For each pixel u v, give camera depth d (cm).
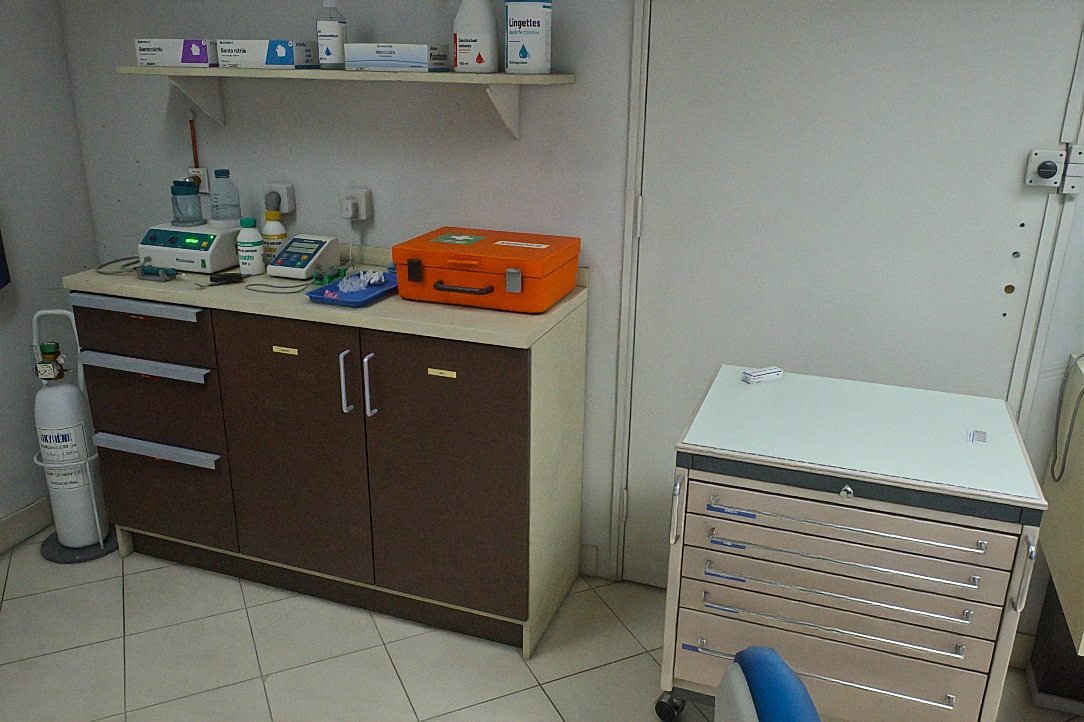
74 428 248.1
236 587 244.2
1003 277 190.6
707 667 165.6
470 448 200.7
